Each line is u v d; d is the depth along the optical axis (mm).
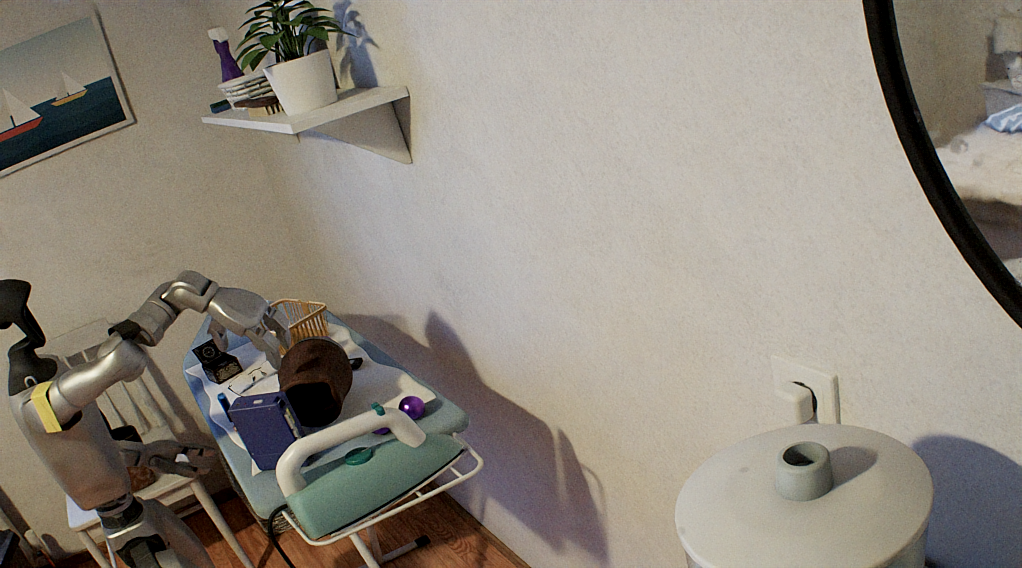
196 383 1695
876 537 454
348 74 1508
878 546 448
